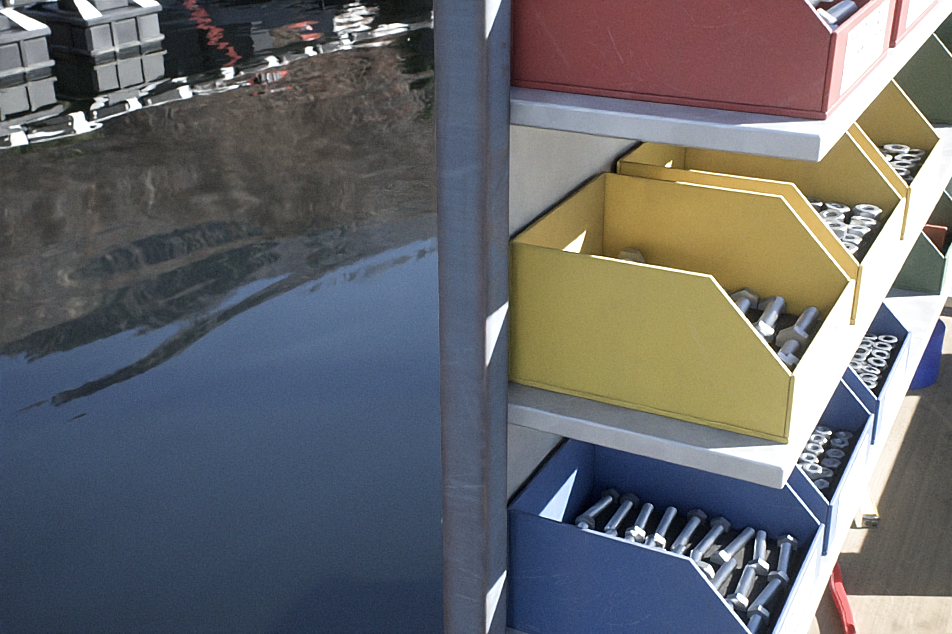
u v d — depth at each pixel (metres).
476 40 0.618
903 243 0.965
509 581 0.811
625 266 0.689
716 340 0.681
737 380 0.684
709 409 0.698
